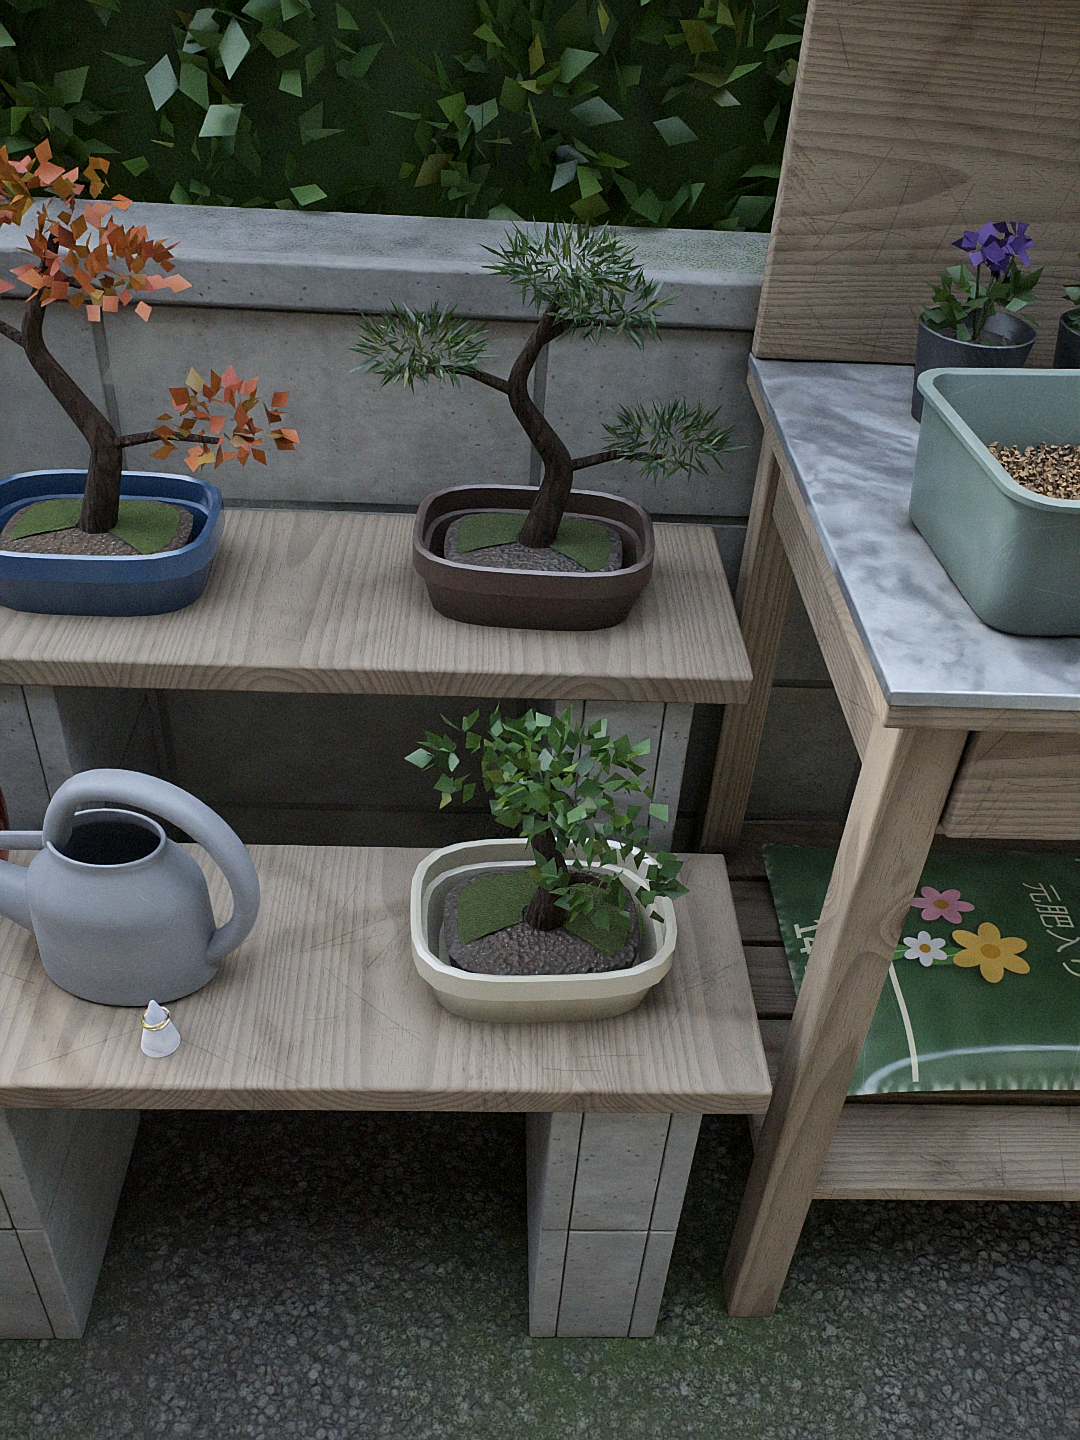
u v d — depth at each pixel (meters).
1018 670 0.748
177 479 1.126
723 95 1.159
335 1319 1.197
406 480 1.216
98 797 0.880
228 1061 0.933
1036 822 0.810
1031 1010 1.154
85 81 1.163
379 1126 1.366
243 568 1.127
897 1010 1.158
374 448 1.194
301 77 1.166
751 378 1.128
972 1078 1.126
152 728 1.359
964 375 0.855
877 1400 1.165
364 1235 1.265
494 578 1.031
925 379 0.842
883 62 0.975
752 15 1.066
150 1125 1.351
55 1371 1.146
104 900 0.906
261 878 1.085
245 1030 0.956
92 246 1.069
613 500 1.141
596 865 1.063
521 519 1.123
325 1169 1.321
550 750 1.106
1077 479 0.840
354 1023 0.967
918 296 1.089
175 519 1.094
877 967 0.906
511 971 0.957
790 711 1.405
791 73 1.139
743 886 1.379
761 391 1.082
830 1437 1.136
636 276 1.004
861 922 0.876
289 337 1.125
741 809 1.395
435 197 1.234
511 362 1.145
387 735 1.410
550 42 1.153
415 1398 1.144
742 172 1.228
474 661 1.031
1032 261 1.073
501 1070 0.940
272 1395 1.139
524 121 1.194
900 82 0.984
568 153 1.191
